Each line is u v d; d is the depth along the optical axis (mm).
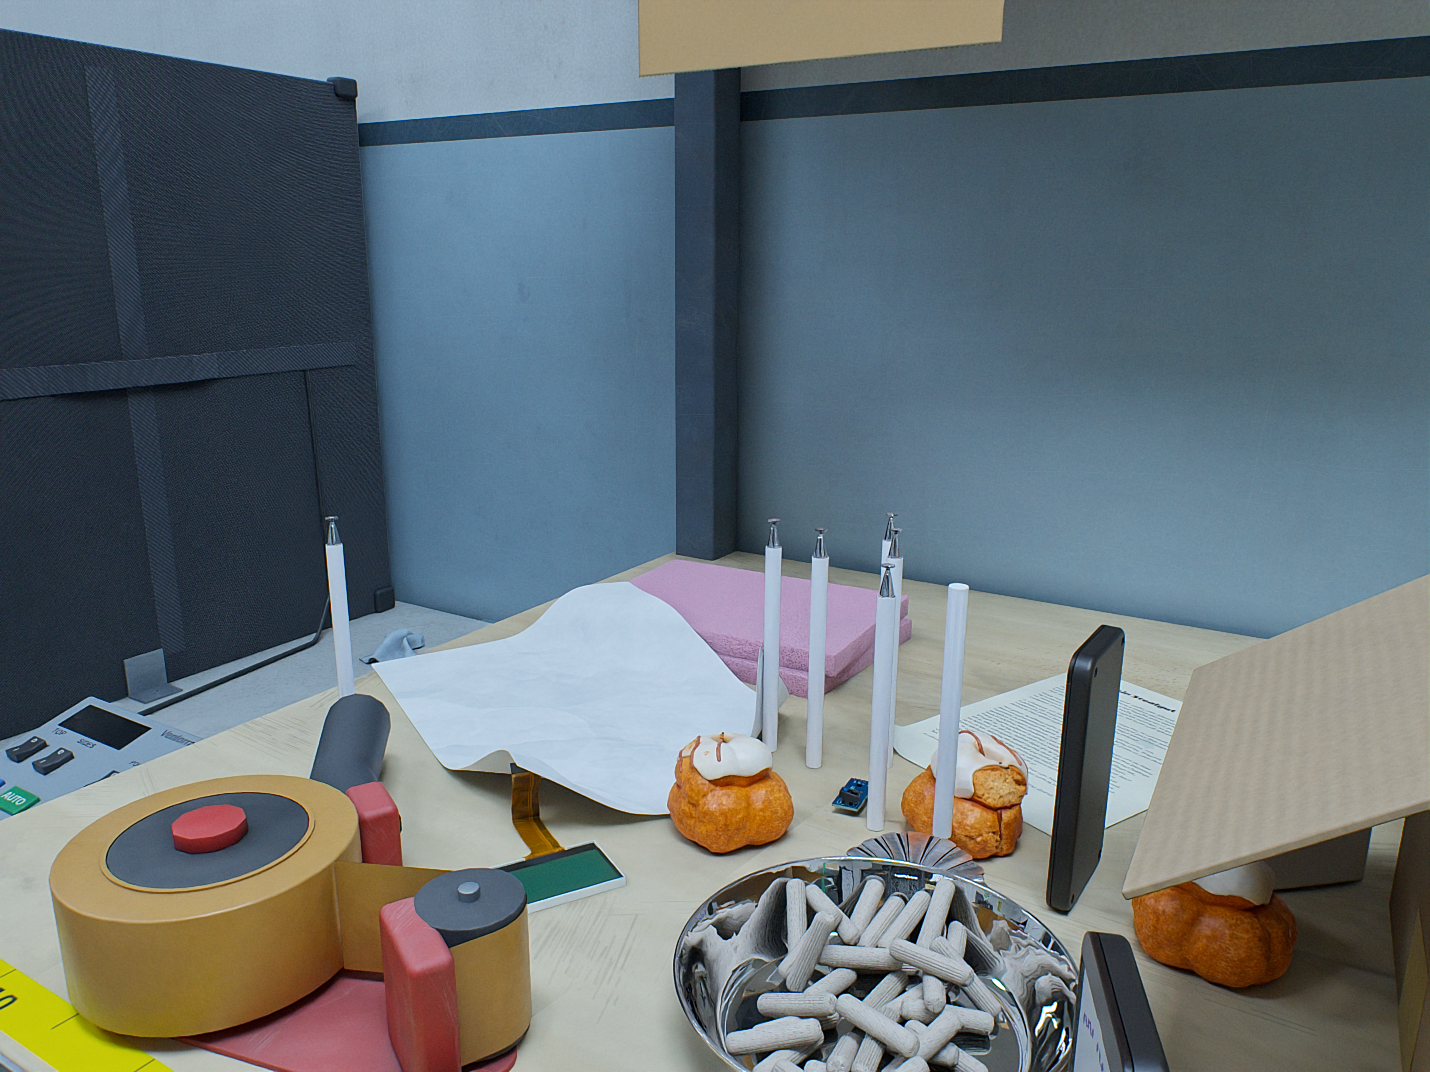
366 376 1257
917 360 945
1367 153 744
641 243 1068
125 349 1013
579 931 469
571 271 1121
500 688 730
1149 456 861
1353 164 749
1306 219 771
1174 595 874
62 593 996
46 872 512
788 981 427
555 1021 414
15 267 924
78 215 962
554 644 801
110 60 966
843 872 471
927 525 973
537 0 1071
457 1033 365
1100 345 862
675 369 1014
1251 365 809
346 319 1222
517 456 1215
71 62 939
